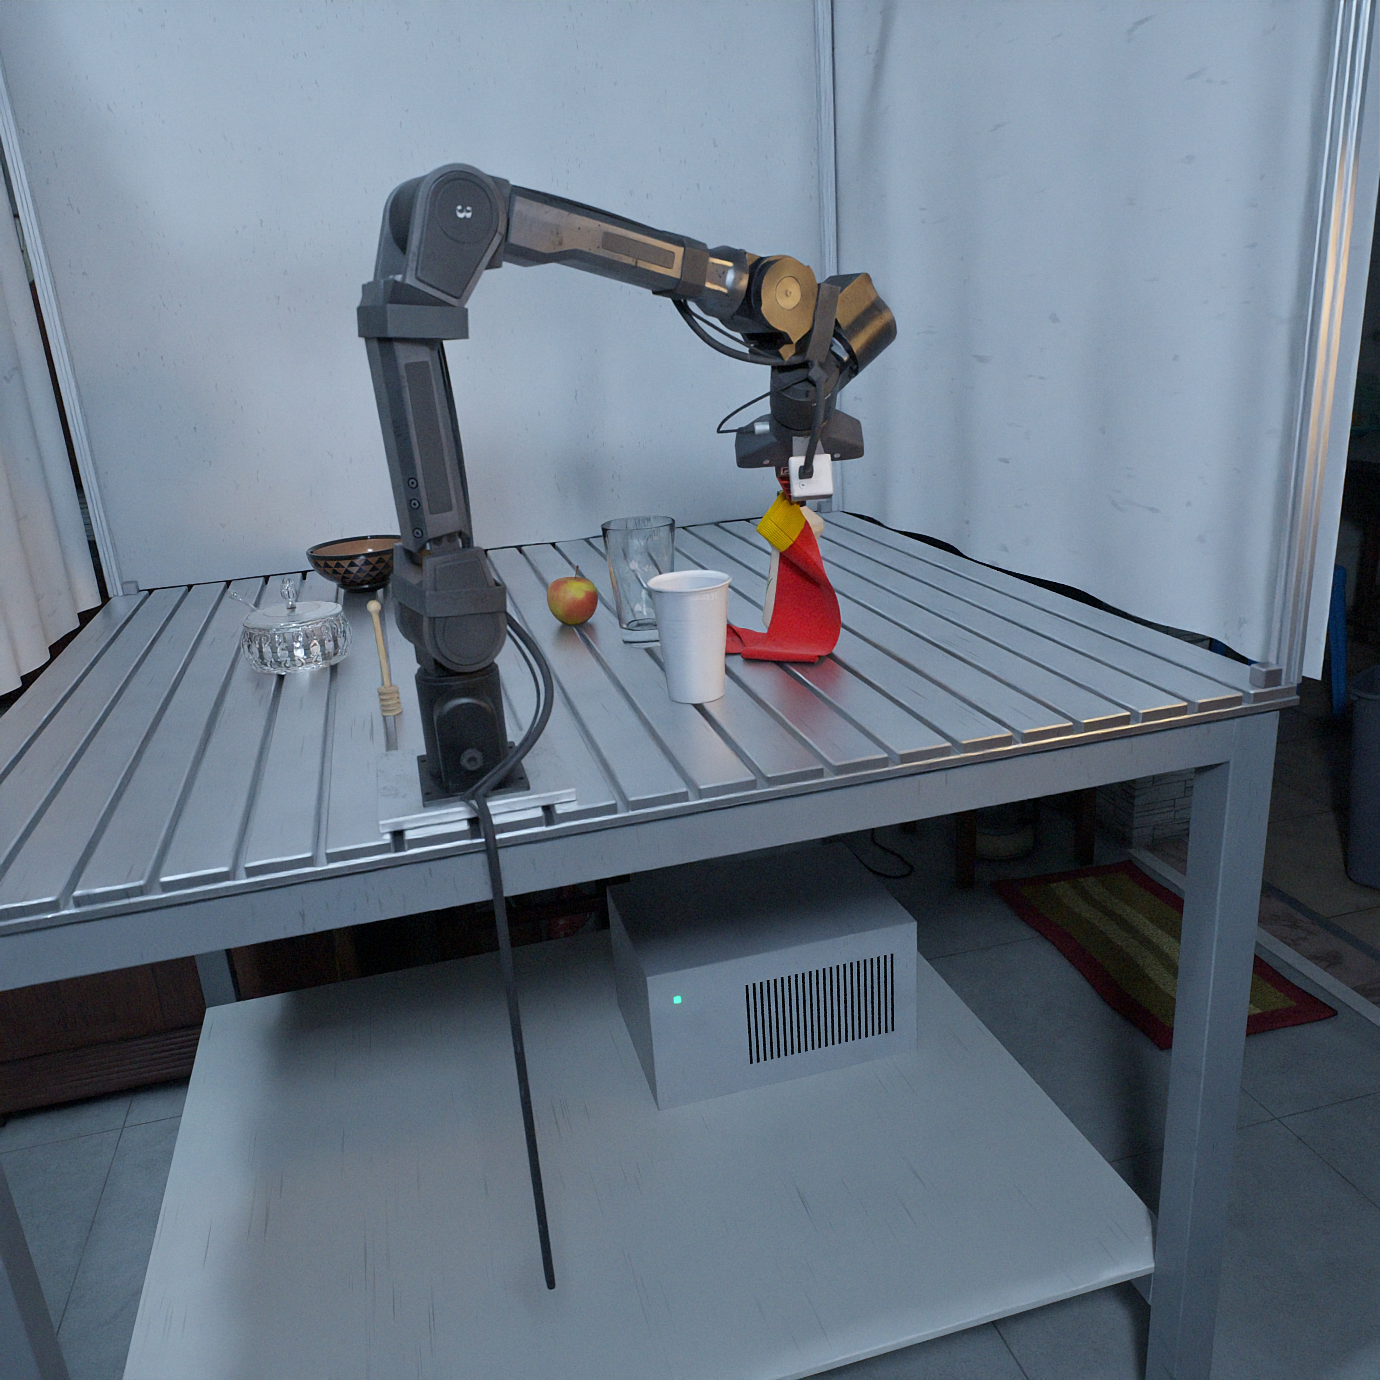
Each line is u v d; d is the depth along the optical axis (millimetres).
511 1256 1323
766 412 1888
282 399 1690
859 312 961
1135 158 1121
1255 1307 1463
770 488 1926
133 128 1539
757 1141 1476
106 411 1636
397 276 811
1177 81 1050
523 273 1724
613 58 1676
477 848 837
